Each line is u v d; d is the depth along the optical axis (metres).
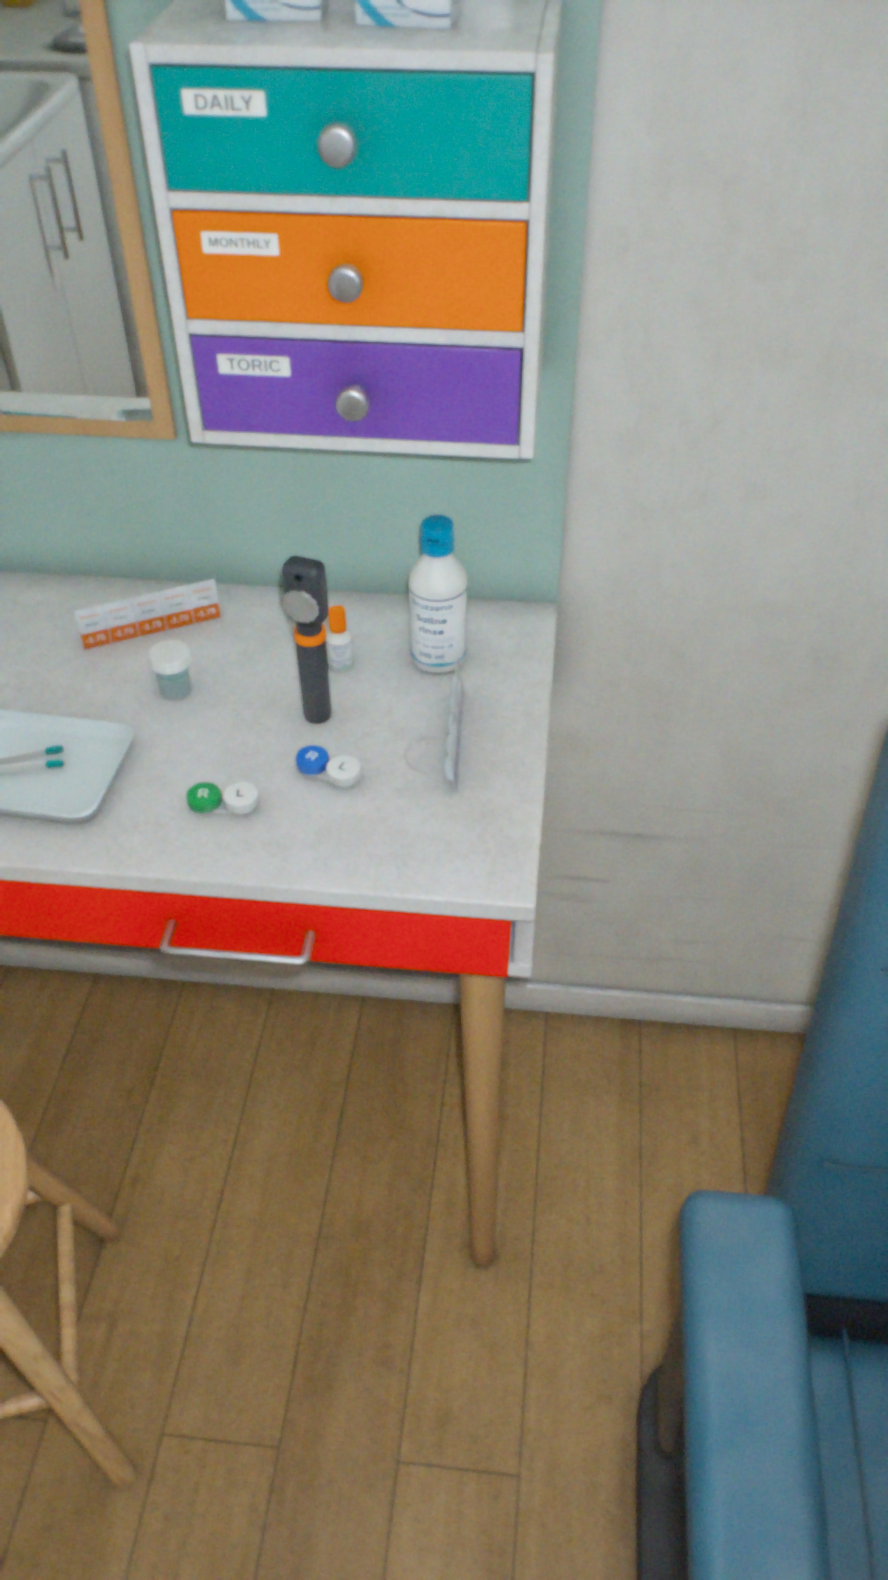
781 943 1.764
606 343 1.194
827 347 1.173
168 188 0.967
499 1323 1.580
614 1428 1.490
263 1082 1.832
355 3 0.916
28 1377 1.297
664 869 1.686
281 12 0.931
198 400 1.085
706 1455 0.758
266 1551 1.401
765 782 1.558
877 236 1.100
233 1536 1.412
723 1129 1.771
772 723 1.492
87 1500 1.440
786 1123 0.959
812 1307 1.047
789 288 1.139
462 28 0.917
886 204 1.082
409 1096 1.813
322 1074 1.841
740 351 1.185
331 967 1.905
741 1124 1.777
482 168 0.925
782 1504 0.736
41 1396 1.327
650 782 1.579
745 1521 0.730
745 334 1.173
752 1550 0.719
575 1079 1.831
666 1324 1.577
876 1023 0.820
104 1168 1.736
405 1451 1.474
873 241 1.104
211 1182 1.720
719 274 1.138
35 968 1.983
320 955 1.166
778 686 1.453
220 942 1.169
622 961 1.830
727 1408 0.774
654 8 1.000
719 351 1.187
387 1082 1.830
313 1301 1.602
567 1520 1.421
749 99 1.037
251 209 0.966
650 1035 1.885
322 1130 1.775
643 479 1.288
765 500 1.290
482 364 1.030
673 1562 1.368
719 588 1.369
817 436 1.235
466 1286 1.614
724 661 1.436
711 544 1.332
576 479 1.297
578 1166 1.733
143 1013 1.920
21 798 1.177
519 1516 1.424
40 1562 1.396
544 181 0.929
